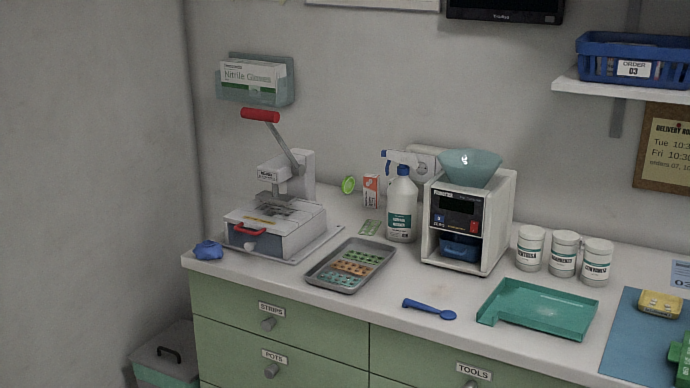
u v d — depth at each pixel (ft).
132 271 6.965
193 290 5.854
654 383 4.065
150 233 7.216
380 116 6.622
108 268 6.562
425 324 4.688
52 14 5.470
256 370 5.803
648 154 5.474
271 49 6.986
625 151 5.595
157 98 7.069
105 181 6.371
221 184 7.990
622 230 5.830
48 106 5.538
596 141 5.683
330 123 6.938
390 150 5.679
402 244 5.848
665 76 4.633
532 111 5.864
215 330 5.891
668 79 4.919
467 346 4.556
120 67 6.406
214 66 7.434
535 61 5.706
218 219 8.213
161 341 6.937
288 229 5.476
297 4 6.653
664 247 5.704
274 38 6.922
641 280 5.236
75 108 5.857
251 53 7.128
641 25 5.217
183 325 7.209
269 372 5.571
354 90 6.666
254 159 7.606
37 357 5.730
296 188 6.080
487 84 5.980
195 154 7.970
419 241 5.900
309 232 5.781
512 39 5.738
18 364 5.522
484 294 5.058
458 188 5.152
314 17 6.609
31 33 5.273
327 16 6.534
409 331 4.756
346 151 6.958
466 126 6.213
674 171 5.421
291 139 7.254
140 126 6.826
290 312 5.364
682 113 5.250
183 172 7.746
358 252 5.639
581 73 4.892
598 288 5.127
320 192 6.981
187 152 7.785
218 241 5.929
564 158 5.866
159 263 7.455
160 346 6.656
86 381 6.418
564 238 5.189
